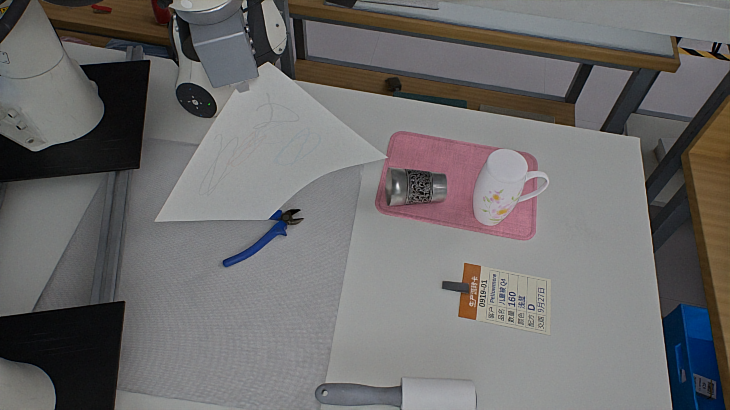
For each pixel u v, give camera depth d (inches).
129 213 36.90
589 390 30.94
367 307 33.49
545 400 30.54
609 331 33.09
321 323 32.71
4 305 32.79
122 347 31.46
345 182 39.05
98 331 30.54
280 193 33.64
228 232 36.27
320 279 34.44
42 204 37.16
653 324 33.45
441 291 34.29
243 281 34.19
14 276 33.94
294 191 33.94
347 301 33.68
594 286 34.86
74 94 37.31
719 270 38.13
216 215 32.25
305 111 26.39
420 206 37.97
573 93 81.14
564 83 95.79
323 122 26.90
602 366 31.79
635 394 30.90
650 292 34.74
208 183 29.49
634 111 80.54
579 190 39.40
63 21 63.17
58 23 63.59
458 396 28.52
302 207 37.66
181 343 31.72
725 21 43.94
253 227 36.57
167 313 32.77
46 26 33.70
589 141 42.28
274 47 31.90
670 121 79.98
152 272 34.35
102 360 29.59
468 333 32.71
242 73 21.28
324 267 34.95
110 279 32.70
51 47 34.40
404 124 42.70
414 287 34.40
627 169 40.73
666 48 51.71
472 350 32.10
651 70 53.72
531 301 34.04
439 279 34.79
